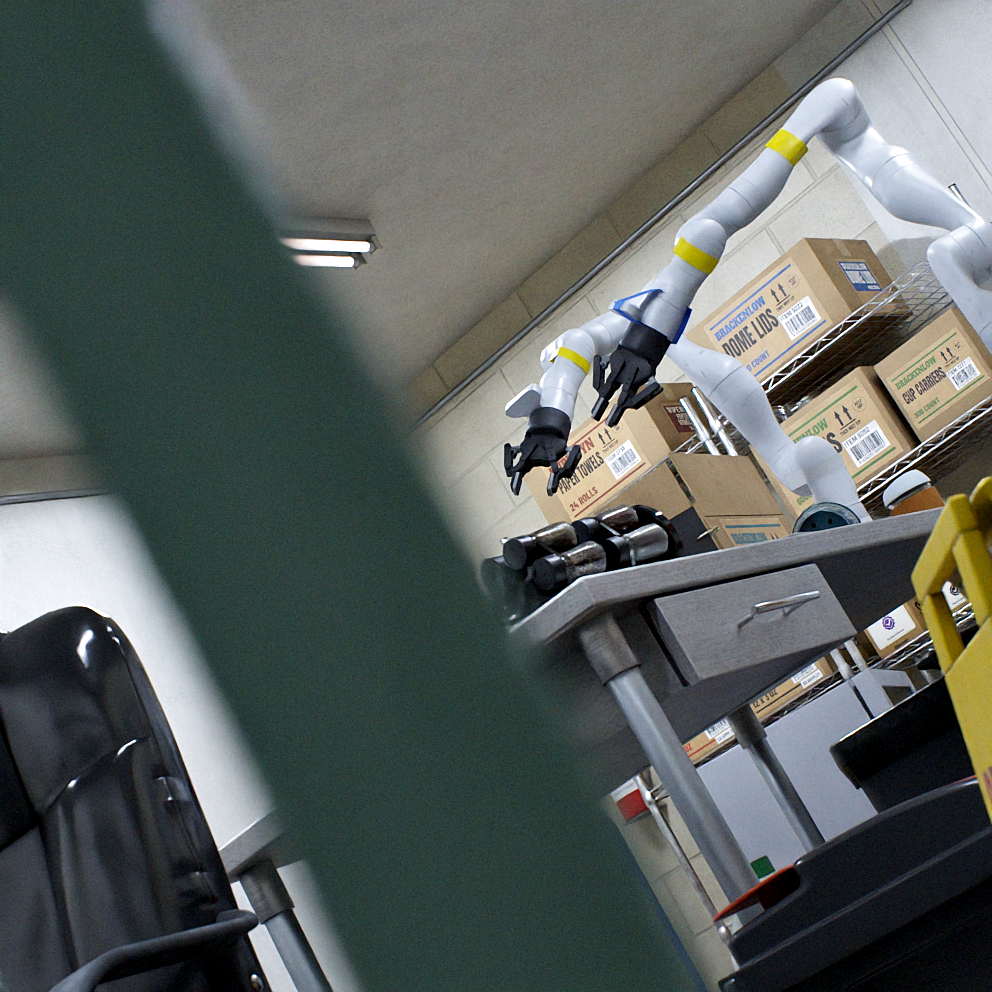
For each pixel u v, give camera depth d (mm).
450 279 5897
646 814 6018
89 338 112
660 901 107
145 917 1760
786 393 5422
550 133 5337
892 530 2842
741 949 1904
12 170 114
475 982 101
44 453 5567
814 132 3233
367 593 107
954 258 2956
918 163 3111
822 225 5594
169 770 1855
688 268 3221
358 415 111
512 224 5759
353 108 4678
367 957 105
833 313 5121
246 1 4057
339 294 119
